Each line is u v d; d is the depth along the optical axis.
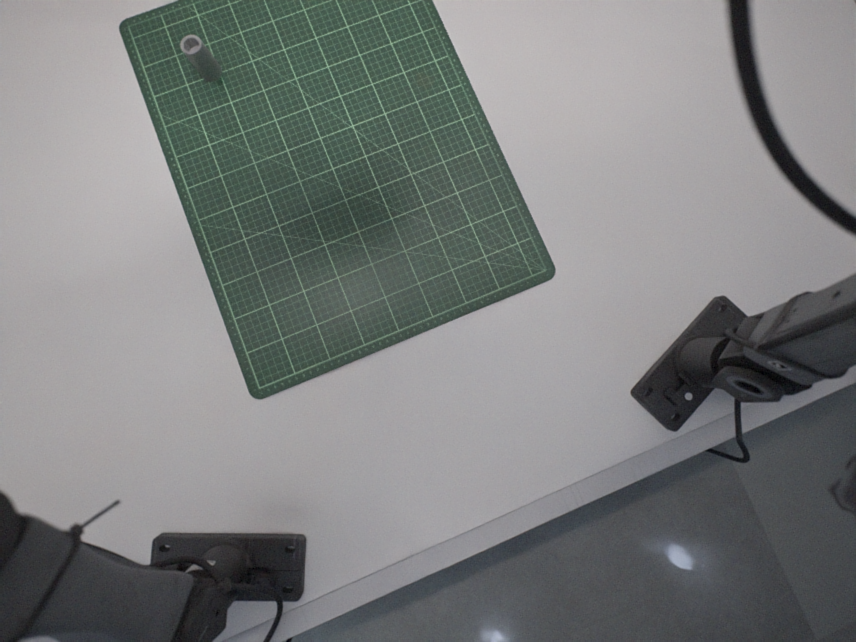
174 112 0.499
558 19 0.524
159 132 0.496
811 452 1.284
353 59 0.511
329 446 0.457
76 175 0.491
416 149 0.498
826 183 0.502
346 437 0.458
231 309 0.471
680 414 0.456
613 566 1.236
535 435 0.461
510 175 0.495
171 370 0.465
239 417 0.459
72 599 0.206
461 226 0.487
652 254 0.488
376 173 0.493
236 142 0.496
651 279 0.485
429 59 0.512
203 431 0.457
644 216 0.494
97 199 0.488
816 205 0.159
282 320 0.470
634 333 0.477
